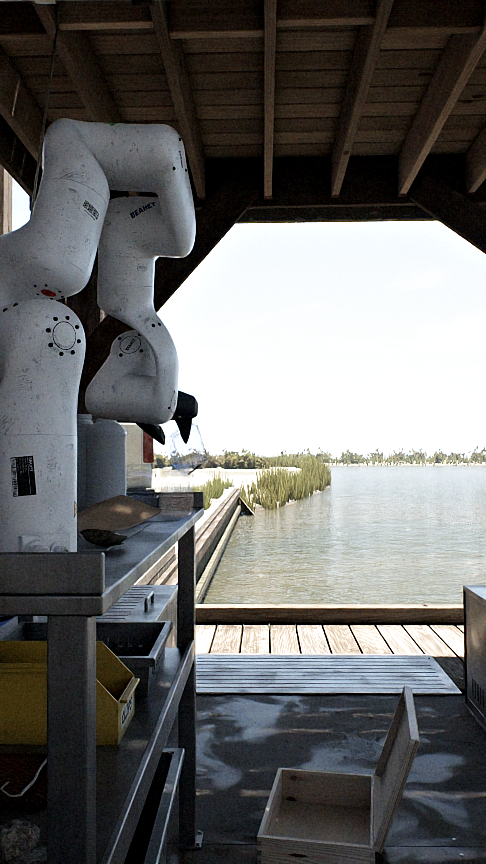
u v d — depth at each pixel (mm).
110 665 1256
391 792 1507
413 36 2870
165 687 1393
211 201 3994
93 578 655
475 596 2439
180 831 1670
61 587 655
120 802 932
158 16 2356
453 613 3831
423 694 2694
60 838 668
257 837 1551
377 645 3408
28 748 1106
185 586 1688
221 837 1705
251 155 3997
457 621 3829
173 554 6478
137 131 888
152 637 1601
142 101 3391
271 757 2154
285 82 3222
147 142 879
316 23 2427
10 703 1123
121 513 1269
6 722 1122
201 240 3989
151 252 1009
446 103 2939
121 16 2424
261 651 3316
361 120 3586
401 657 3181
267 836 1553
